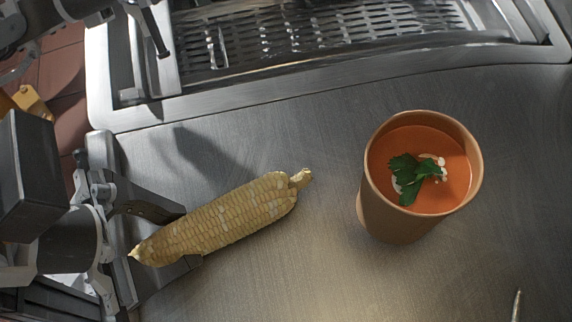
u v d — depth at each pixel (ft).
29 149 0.798
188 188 1.553
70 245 1.060
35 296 1.923
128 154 1.599
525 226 1.462
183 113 1.633
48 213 0.806
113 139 1.566
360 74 1.643
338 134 1.582
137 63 1.617
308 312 1.421
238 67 1.725
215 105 1.636
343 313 1.415
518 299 1.385
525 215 1.472
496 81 1.616
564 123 1.562
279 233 1.495
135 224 1.527
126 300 1.139
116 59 1.855
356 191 1.522
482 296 1.409
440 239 1.464
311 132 1.589
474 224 1.472
